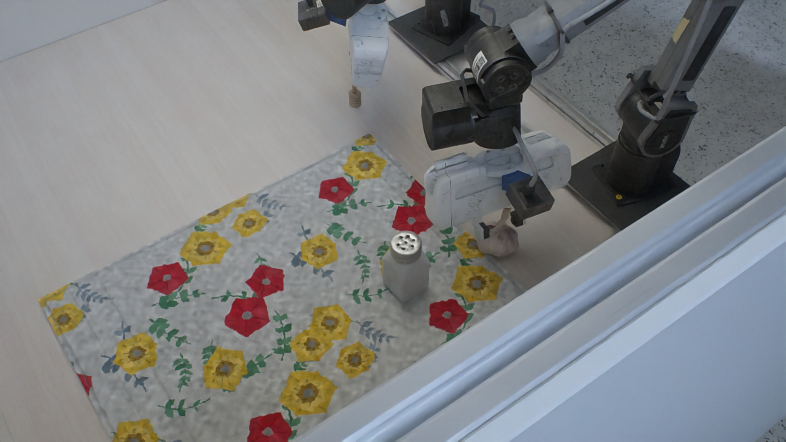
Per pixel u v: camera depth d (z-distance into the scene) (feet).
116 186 3.638
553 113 3.940
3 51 4.210
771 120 7.318
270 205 3.537
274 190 3.596
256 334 3.097
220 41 4.343
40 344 3.090
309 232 3.433
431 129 2.840
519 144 2.856
